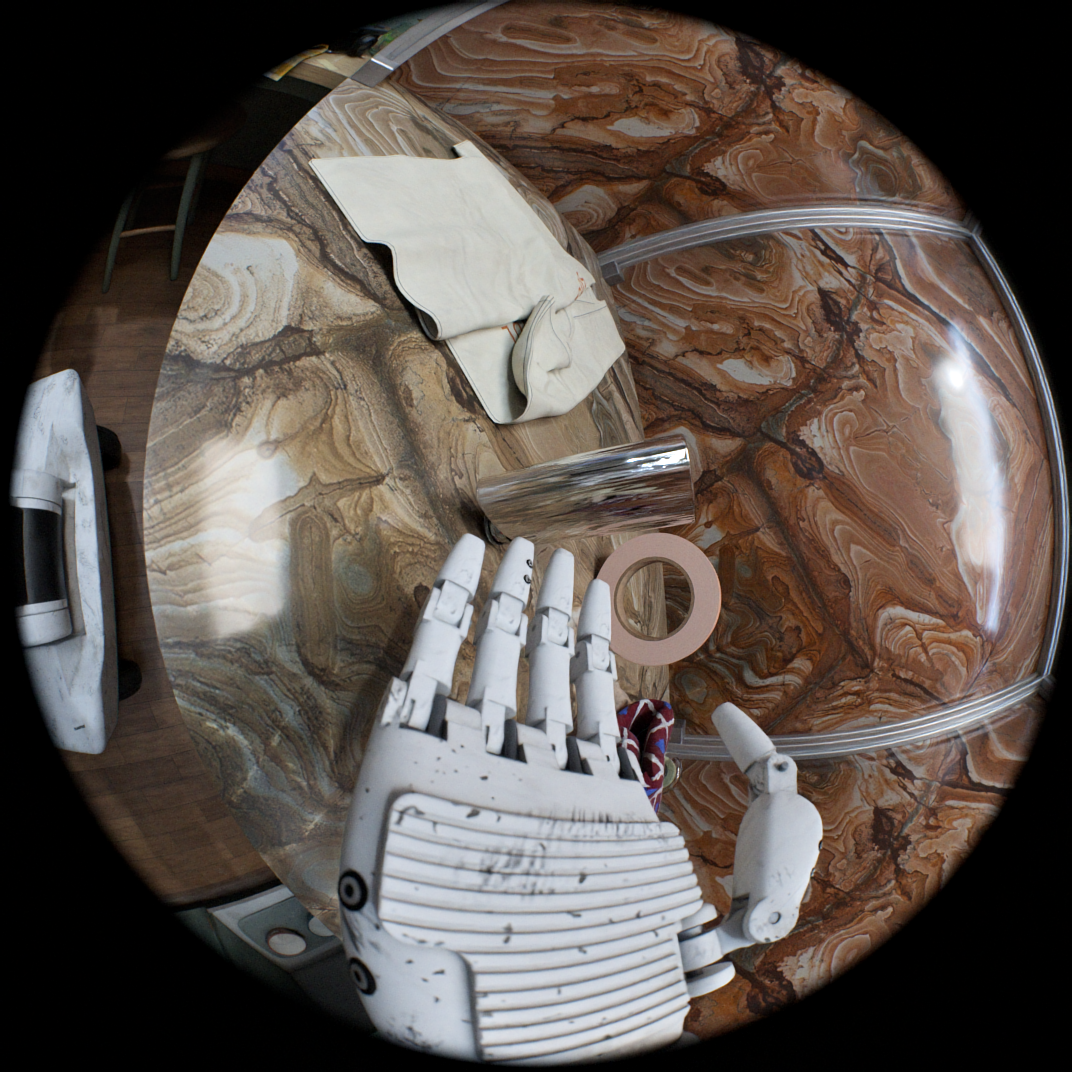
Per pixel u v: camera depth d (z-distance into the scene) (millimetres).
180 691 69
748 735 89
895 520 376
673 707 619
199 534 88
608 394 482
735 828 341
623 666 421
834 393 421
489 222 265
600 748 90
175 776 305
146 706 311
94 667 130
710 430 556
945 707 272
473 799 51
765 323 470
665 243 509
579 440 377
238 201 68
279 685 109
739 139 221
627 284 603
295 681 116
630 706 302
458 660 200
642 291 588
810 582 474
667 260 548
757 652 529
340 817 111
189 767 352
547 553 298
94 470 175
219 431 96
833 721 433
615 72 137
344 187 125
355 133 114
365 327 160
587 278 443
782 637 503
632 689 444
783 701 496
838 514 441
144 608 372
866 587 413
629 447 162
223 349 92
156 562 70
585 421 398
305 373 131
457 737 66
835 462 437
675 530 606
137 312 270
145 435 384
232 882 259
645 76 136
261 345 109
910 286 262
